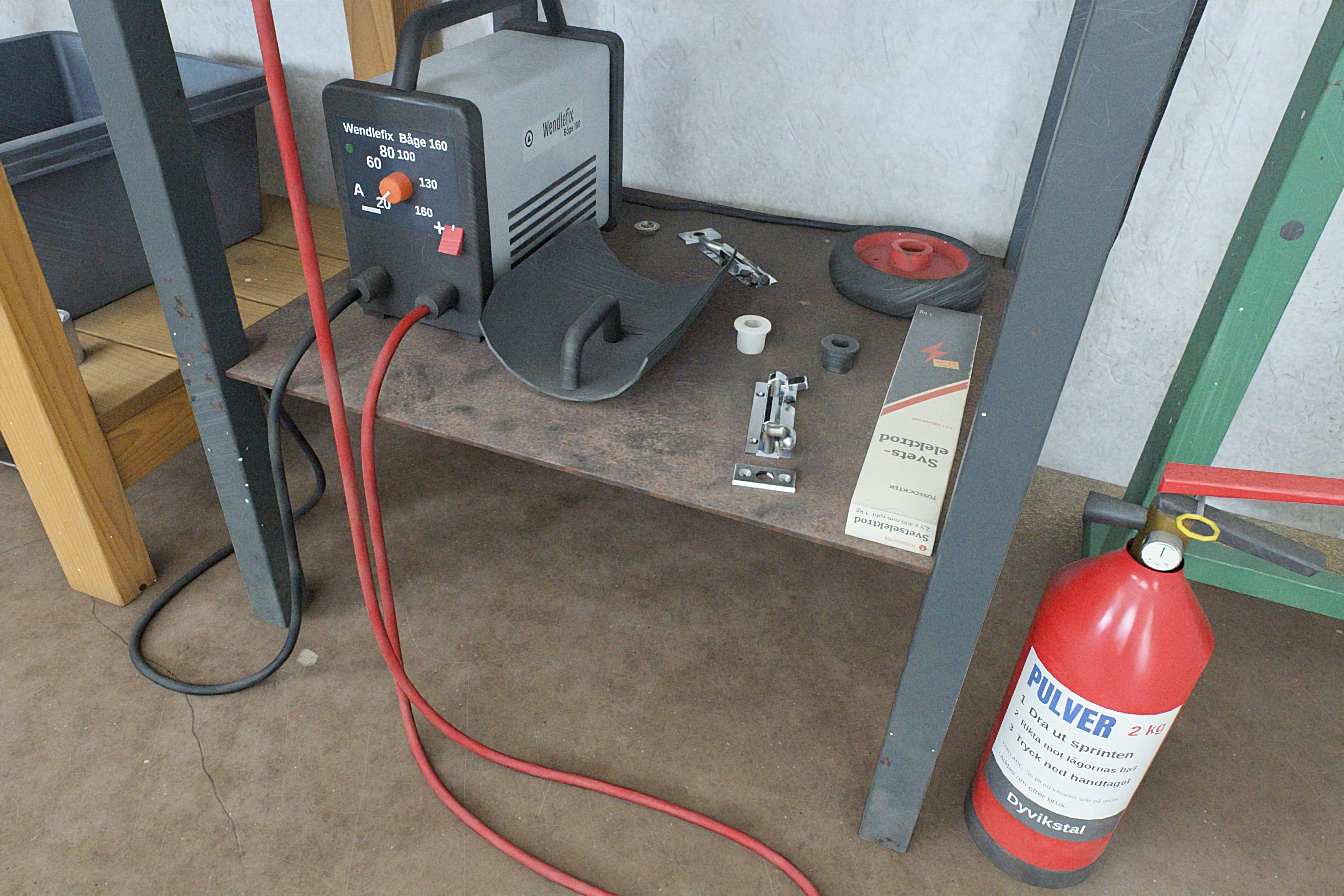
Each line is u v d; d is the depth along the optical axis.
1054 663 0.650
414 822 0.771
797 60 1.070
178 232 0.693
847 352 0.800
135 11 0.618
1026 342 0.502
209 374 0.765
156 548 1.019
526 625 0.954
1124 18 0.410
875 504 0.623
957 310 0.895
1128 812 0.814
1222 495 0.568
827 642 0.956
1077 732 0.655
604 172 0.989
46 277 0.965
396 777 0.805
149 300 1.061
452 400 0.753
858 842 0.777
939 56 1.015
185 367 0.771
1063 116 0.439
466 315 0.814
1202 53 0.929
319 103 1.338
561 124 0.869
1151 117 0.426
